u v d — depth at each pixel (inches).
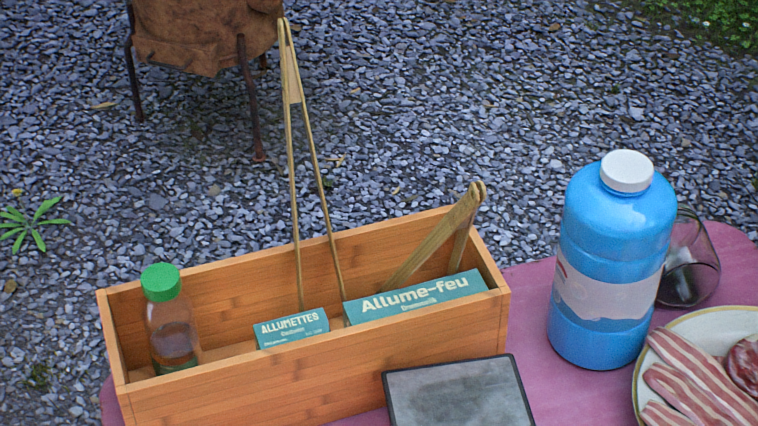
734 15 117.38
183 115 106.19
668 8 118.15
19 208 97.90
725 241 53.50
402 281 44.74
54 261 92.60
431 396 43.48
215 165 101.14
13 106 108.39
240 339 48.79
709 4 118.92
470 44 113.73
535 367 48.16
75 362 85.01
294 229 45.38
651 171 42.24
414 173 100.42
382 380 44.14
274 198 97.84
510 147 102.59
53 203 96.18
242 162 101.17
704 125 104.24
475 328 45.08
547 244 93.32
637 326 46.29
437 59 112.38
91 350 86.00
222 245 93.53
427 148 102.36
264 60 110.63
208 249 93.21
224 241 93.82
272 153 101.83
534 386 47.43
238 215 96.11
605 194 42.65
